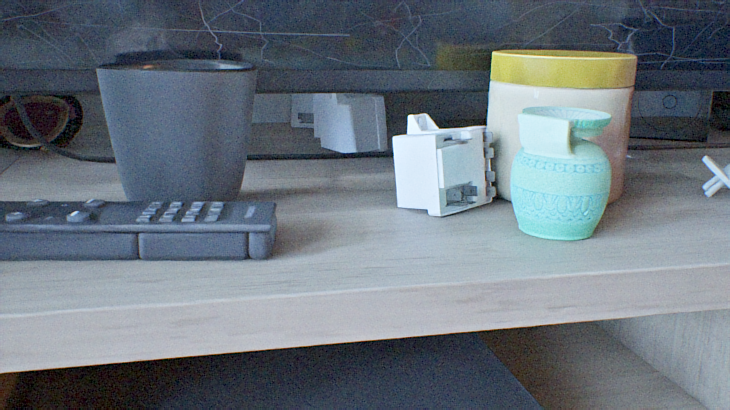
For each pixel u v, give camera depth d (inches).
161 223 13.16
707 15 21.21
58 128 23.49
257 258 13.37
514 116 17.34
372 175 20.81
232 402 17.06
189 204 14.49
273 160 22.67
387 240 14.81
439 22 19.37
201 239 13.16
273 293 11.89
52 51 17.31
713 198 18.87
